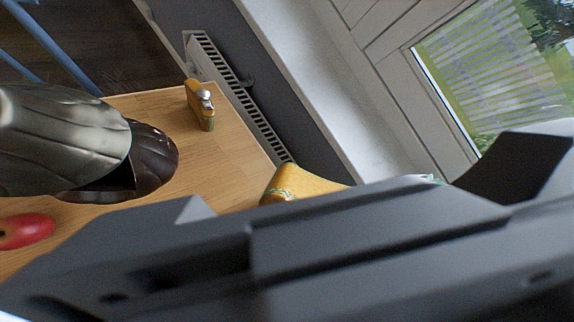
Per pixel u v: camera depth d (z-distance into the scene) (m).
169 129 0.377
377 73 0.436
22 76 0.858
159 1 0.817
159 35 1.088
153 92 0.379
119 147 0.150
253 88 0.612
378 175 0.433
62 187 0.134
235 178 0.406
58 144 0.119
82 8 1.004
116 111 0.157
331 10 0.428
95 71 0.968
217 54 0.590
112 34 1.033
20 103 0.098
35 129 0.104
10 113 0.093
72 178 0.135
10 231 0.234
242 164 0.418
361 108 0.456
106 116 0.148
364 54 0.432
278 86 0.502
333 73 0.445
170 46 1.055
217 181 0.391
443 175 0.452
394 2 0.337
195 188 0.373
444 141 0.405
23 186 0.123
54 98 0.129
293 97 0.479
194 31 0.568
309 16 0.453
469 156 0.389
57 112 0.119
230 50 0.588
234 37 0.531
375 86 0.449
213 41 0.642
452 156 0.410
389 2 0.342
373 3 0.365
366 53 0.426
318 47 0.443
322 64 0.437
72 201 0.212
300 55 0.417
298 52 0.416
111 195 0.217
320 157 0.539
